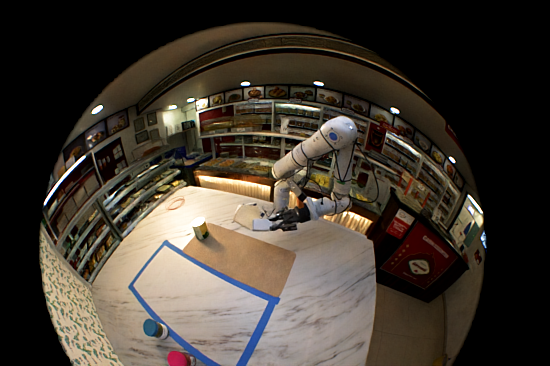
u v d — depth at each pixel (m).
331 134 0.273
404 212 0.773
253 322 0.491
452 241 0.489
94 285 0.474
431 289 0.928
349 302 0.525
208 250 0.698
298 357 0.400
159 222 0.860
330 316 0.494
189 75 0.620
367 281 0.584
